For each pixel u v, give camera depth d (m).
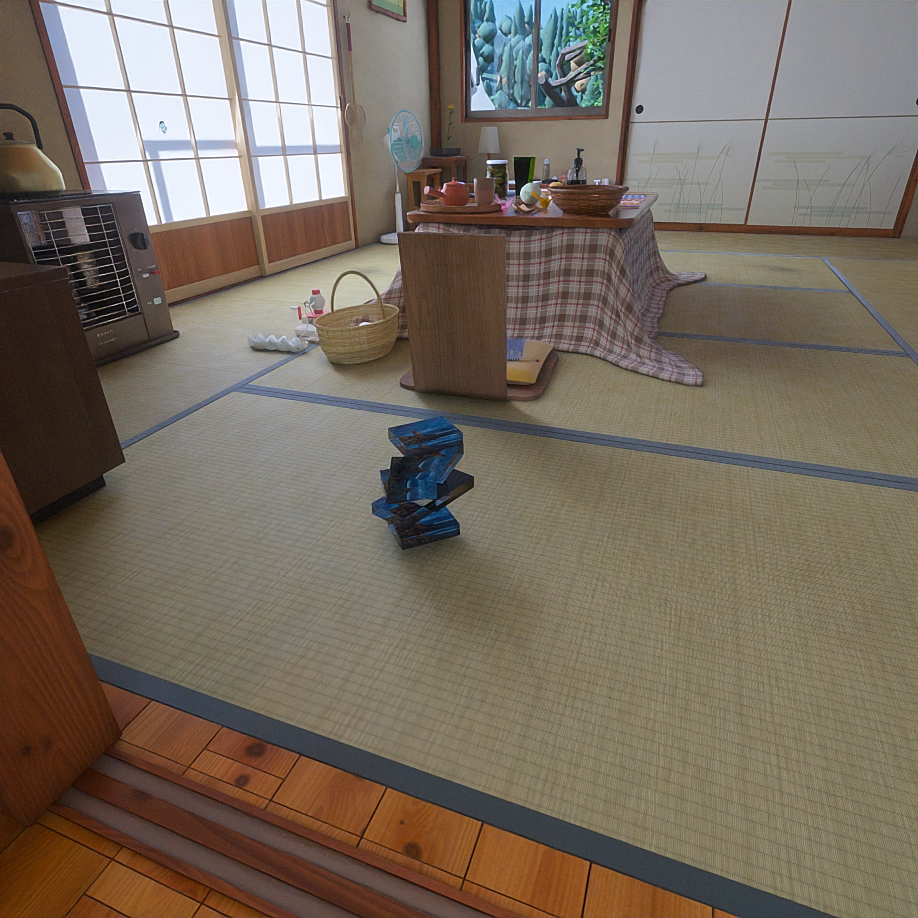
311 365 1.810
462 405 1.520
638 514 1.069
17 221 1.557
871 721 0.685
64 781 0.618
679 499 1.111
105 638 0.816
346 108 3.412
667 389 1.599
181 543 1.009
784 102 3.785
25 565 0.543
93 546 1.005
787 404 1.499
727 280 2.807
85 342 1.067
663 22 3.848
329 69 3.297
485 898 0.530
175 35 2.382
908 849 0.562
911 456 1.248
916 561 0.941
